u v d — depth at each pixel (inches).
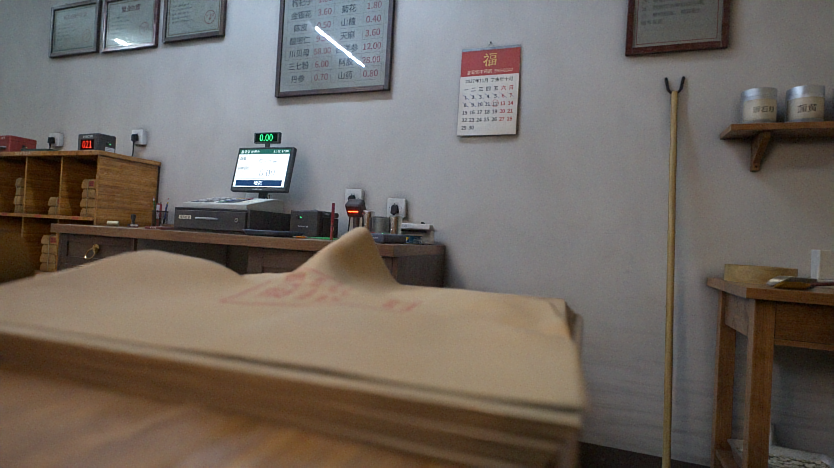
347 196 89.00
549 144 77.64
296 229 82.30
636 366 72.09
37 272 101.45
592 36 75.79
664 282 71.10
